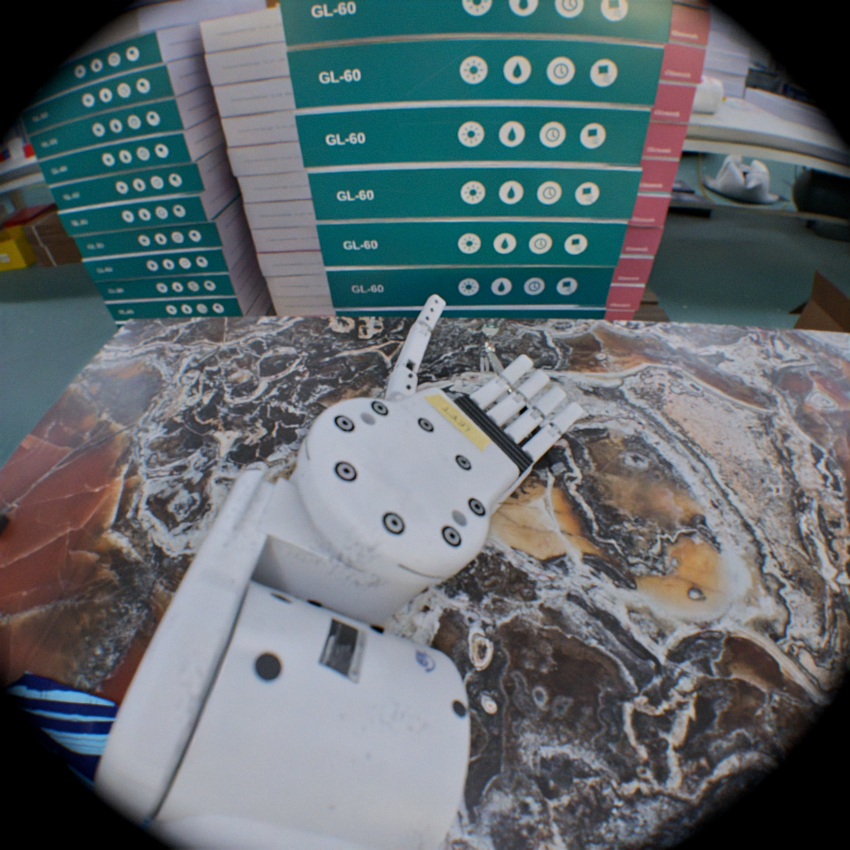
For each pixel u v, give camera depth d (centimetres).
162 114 101.9
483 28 51.5
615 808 23.0
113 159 109.6
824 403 46.4
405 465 16.9
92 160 109.6
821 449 41.6
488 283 78.8
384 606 16.7
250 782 9.3
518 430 35.2
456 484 17.9
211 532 13.0
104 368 56.8
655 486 39.8
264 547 14.5
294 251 143.3
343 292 81.4
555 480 40.9
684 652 29.4
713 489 39.2
